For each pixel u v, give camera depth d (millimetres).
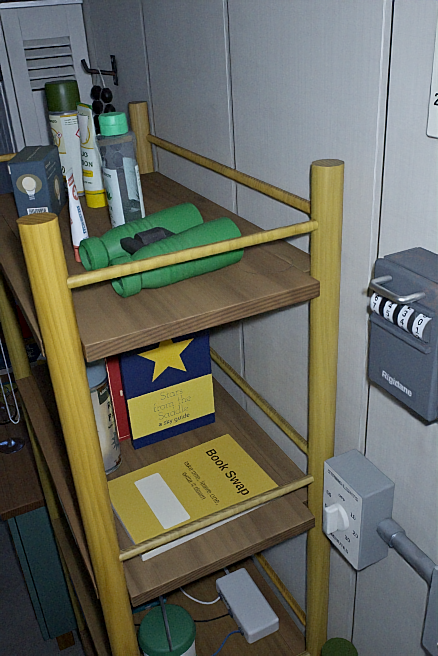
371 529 710
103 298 652
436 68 479
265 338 907
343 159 632
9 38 1255
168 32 938
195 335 925
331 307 679
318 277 665
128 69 1139
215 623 1088
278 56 690
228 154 862
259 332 920
